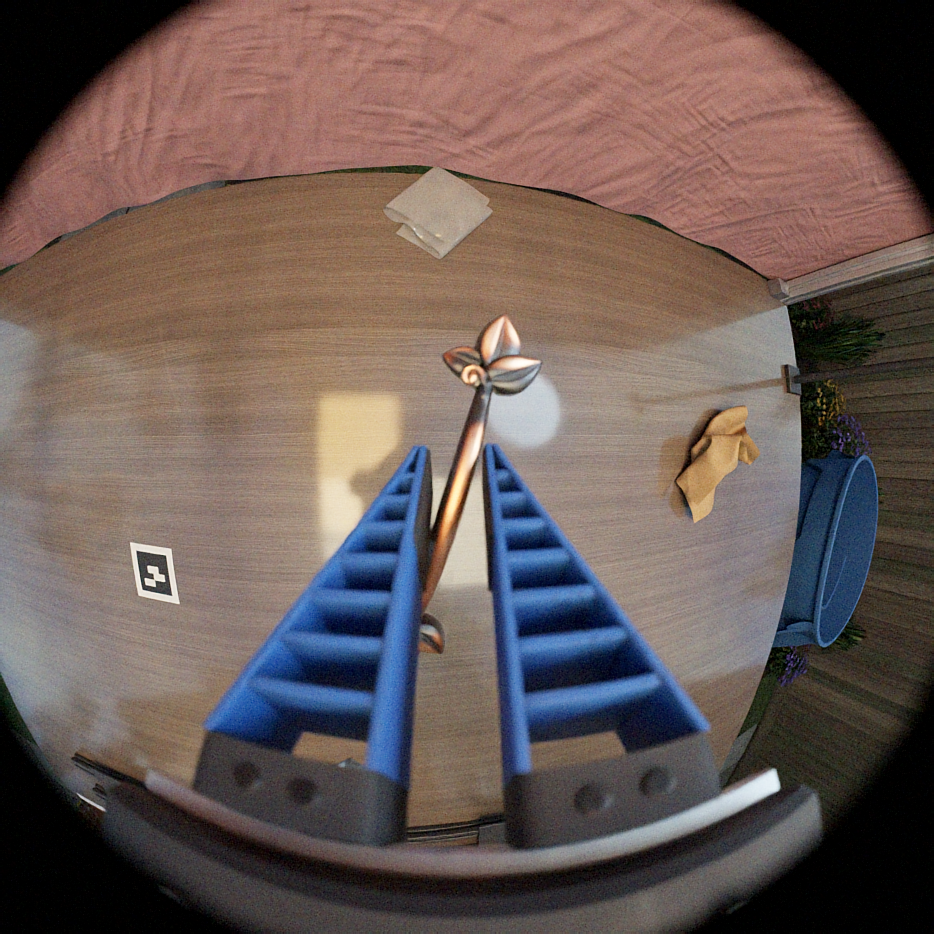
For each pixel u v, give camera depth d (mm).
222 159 295
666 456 477
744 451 452
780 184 270
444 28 167
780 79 107
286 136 285
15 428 266
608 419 455
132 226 311
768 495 539
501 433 427
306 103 240
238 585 367
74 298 292
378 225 391
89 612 308
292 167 348
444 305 410
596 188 418
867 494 733
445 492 109
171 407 346
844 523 857
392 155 368
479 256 418
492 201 420
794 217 332
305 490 384
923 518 798
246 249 358
